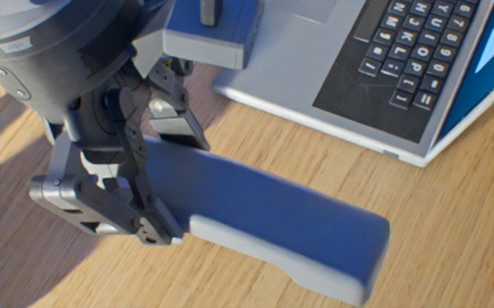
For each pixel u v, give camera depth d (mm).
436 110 918
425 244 861
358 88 935
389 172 902
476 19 976
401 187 893
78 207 431
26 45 390
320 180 900
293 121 936
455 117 852
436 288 838
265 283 846
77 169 433
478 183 892
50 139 434
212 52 394
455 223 871
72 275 857
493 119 930
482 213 876
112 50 409
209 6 381
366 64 948
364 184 896
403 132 906
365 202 886
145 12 419
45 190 424
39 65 399
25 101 423
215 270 854
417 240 863
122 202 453
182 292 844
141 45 410
